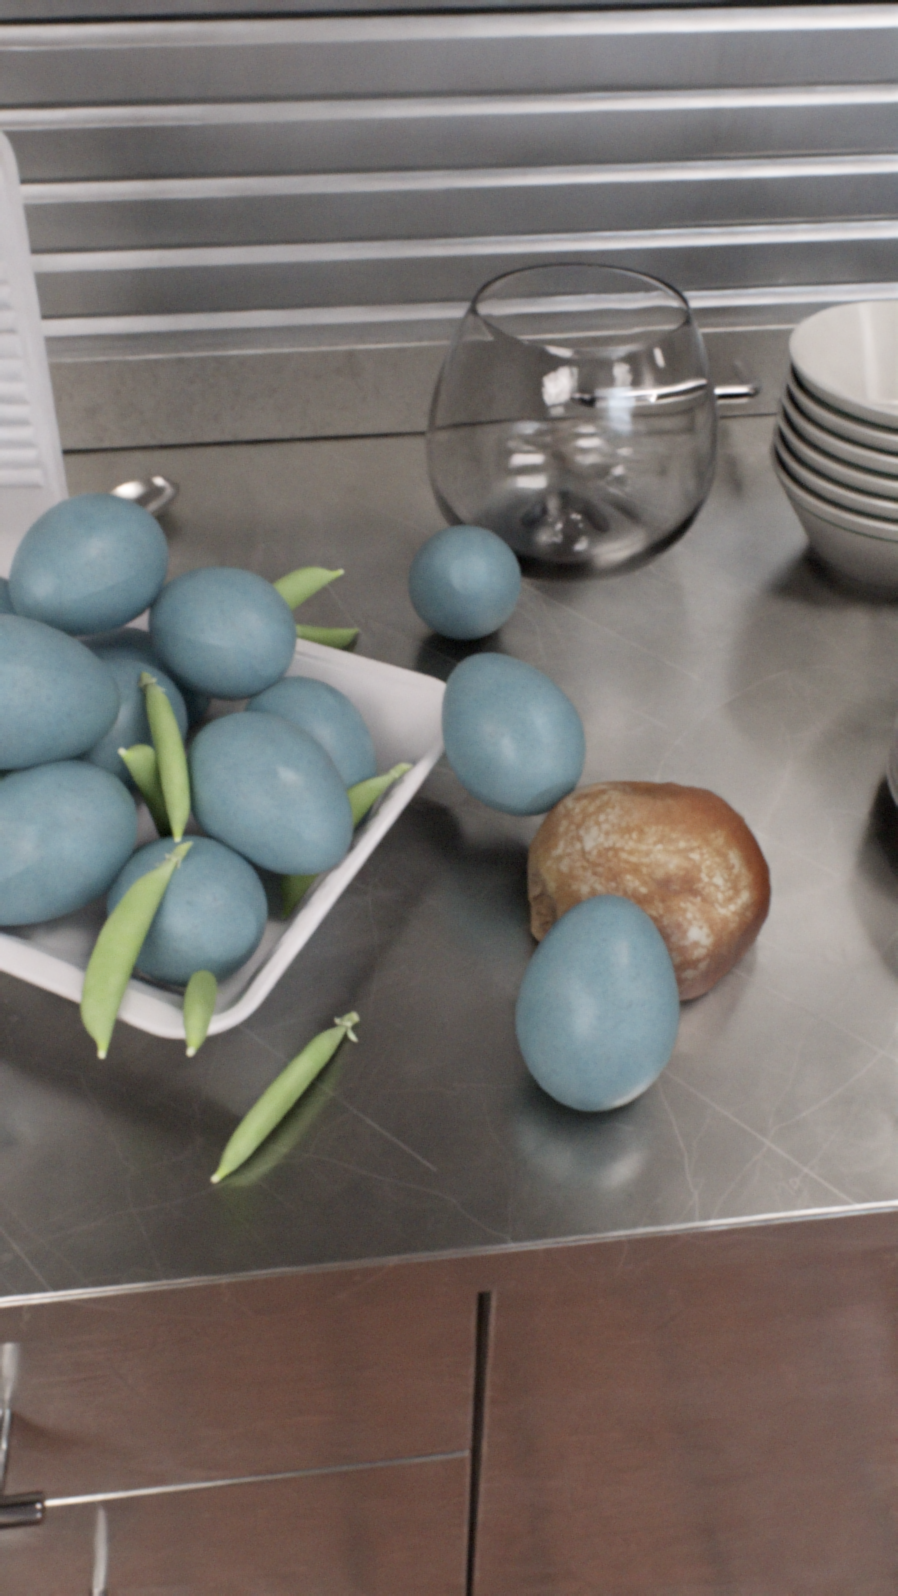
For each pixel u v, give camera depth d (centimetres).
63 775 49.6
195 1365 52.1
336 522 79.4
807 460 69.5
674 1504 69.1
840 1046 50.7
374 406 86.2
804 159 80.6
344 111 75.5
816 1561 78.8
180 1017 46.6
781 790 61.6
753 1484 68.5
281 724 52.2
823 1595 83.8
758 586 74.4
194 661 56.0
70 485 82.7
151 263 79.8
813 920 55.6
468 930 55.1
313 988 52.8
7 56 71.4
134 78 72.9
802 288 86.1
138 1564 65.9
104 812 49.6
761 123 78.3
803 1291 53.8
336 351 83.4
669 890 49.7
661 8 74.6
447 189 78.8
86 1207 45.6
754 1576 79.4
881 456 65.7
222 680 56.3
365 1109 48.5
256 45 72.5
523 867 57.8
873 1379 60.9
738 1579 79.4
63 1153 47.1
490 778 54.2
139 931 47.6
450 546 65.2
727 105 77.5
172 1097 48.9
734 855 51.3
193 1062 50.1
